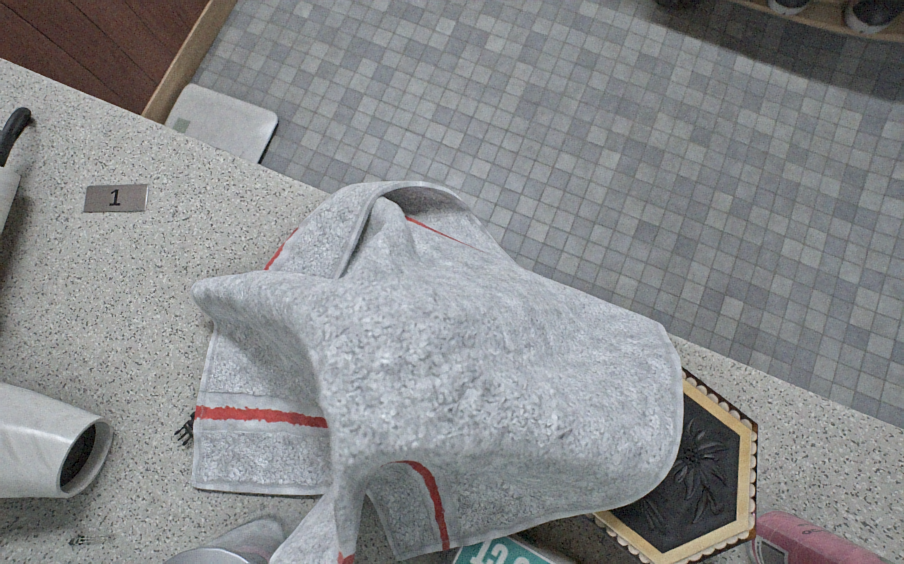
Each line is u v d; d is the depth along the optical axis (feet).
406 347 0.751
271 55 4.779
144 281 1.419
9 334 1.400
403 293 0.836
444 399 0.743
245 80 4.731
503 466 0.863
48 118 1.541
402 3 4.852
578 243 4.294
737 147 4.431
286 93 4.688
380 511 1.253
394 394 0.736
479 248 1.492
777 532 1.135
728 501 1.071
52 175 1.500
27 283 1.430
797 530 1.103
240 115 4.560
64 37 3.469
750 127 4.468
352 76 4.703
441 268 1.178
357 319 0.784
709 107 4.520
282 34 4.824
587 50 4.680
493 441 0.800
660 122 4.504
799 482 1.252
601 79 4.613
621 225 4.315
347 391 0.741
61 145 1.520
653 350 1.175
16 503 1.305
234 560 0.928
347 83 4.689
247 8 4.901
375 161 4.517
